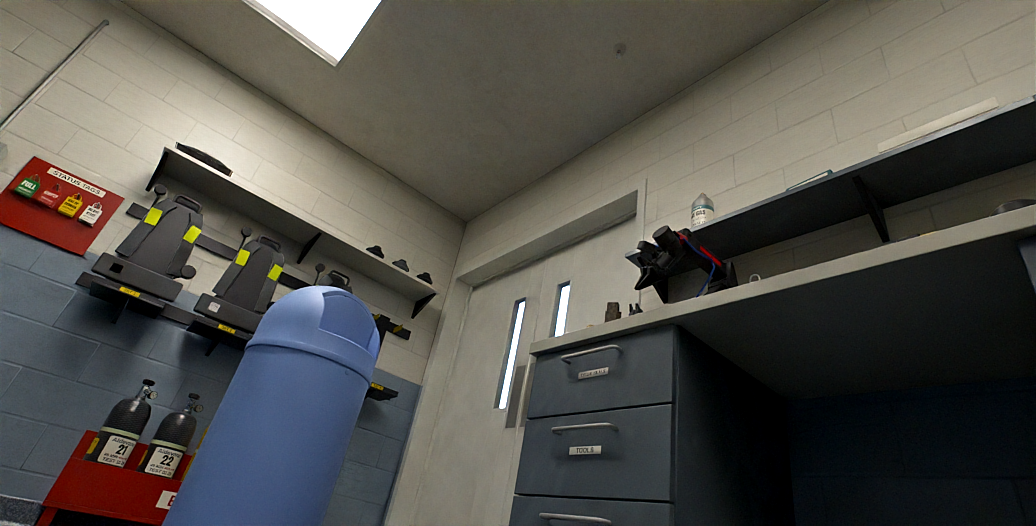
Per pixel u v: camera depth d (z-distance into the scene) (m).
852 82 1.969
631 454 1.187
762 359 1.376
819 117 2.011
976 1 1.735
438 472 3.168
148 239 2.522
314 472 1.596
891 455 1.334
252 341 1.740
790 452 1.525
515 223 3.594
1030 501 1.109
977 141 1.371
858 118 1.875
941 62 1.730
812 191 1.635
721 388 1.339
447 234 4.108
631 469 1.168
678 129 2.666
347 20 2.791
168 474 2.331
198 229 2.660
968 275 0.923
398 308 3.613
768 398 1.510
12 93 2.504
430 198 4.083
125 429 2.262
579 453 1.310
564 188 3.297
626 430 1.230
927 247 0.894
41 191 2.458
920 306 1.033
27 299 2.328
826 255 1.725
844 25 2.132
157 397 2.547
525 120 3.194
